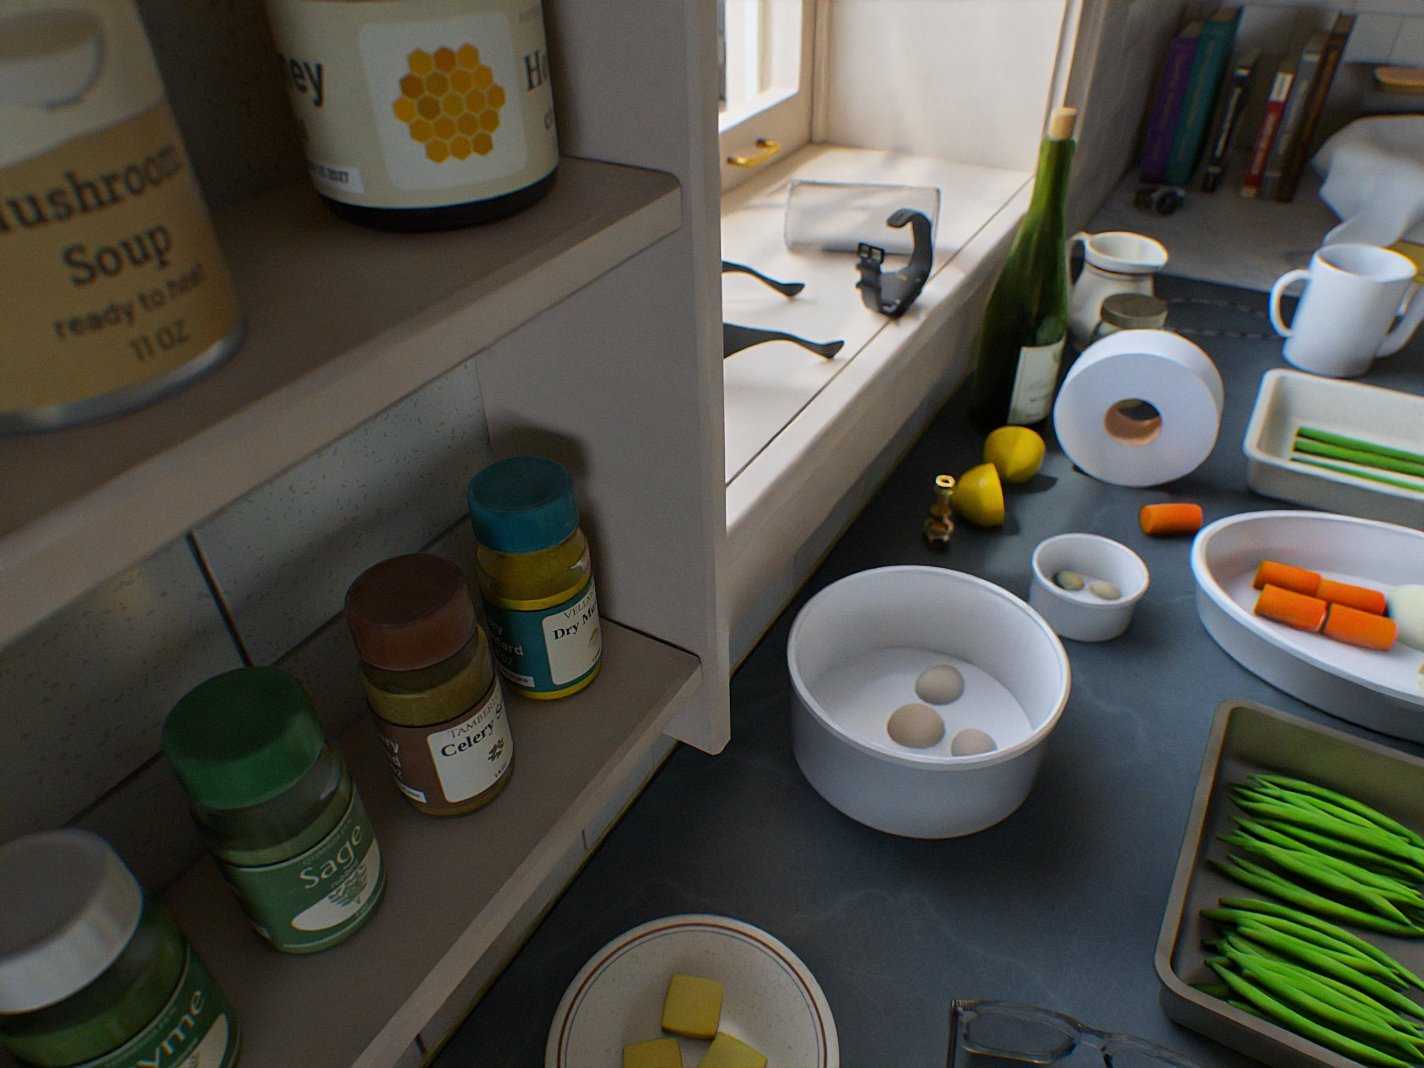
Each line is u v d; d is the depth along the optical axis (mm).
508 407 411
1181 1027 555
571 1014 555
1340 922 601
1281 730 669
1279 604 790
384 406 226
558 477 372
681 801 684
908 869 638
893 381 821
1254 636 740
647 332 348
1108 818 666
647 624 445
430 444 402
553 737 401
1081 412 945
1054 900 619
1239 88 1508
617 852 653
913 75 1152
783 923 610
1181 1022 549
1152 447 933
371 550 392
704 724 466
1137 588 797
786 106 1169
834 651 766
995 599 725
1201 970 579
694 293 328
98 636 301
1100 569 843
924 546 900
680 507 390
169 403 199
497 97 253
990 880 631
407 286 242
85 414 192
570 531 372
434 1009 327
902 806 636
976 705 738
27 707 288
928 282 917
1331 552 842
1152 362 887
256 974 324
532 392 398
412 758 345
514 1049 554
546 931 610
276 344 219
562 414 396
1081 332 1155
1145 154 1628
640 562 423
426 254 258
